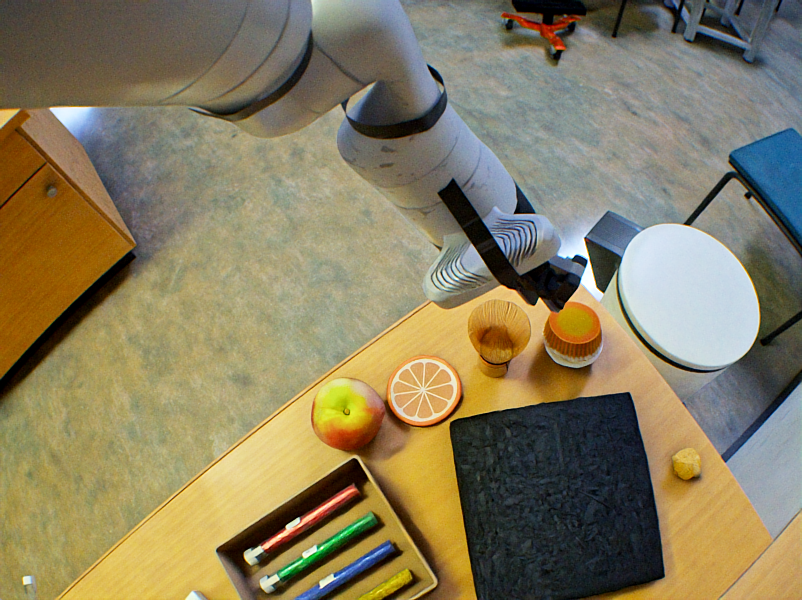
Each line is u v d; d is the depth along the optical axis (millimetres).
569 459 555
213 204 1714
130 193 1776
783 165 1056
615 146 1605
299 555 593
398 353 618
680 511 562
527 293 482
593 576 537
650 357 959
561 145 1622
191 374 1620
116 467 1604
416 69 210
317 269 1628
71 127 1922
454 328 616
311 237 1649
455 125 266
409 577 565
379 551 570
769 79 1615
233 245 1676
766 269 1489
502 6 1777
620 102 1636
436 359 604
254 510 608
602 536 542
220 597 598
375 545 587
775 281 1480
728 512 555
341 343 1583
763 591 253
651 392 584
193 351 1631
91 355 1677
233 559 595
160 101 132
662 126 1605
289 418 620
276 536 582
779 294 1473
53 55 78
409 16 1804
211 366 1616
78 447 1631
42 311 1506
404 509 592
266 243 1663
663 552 557
